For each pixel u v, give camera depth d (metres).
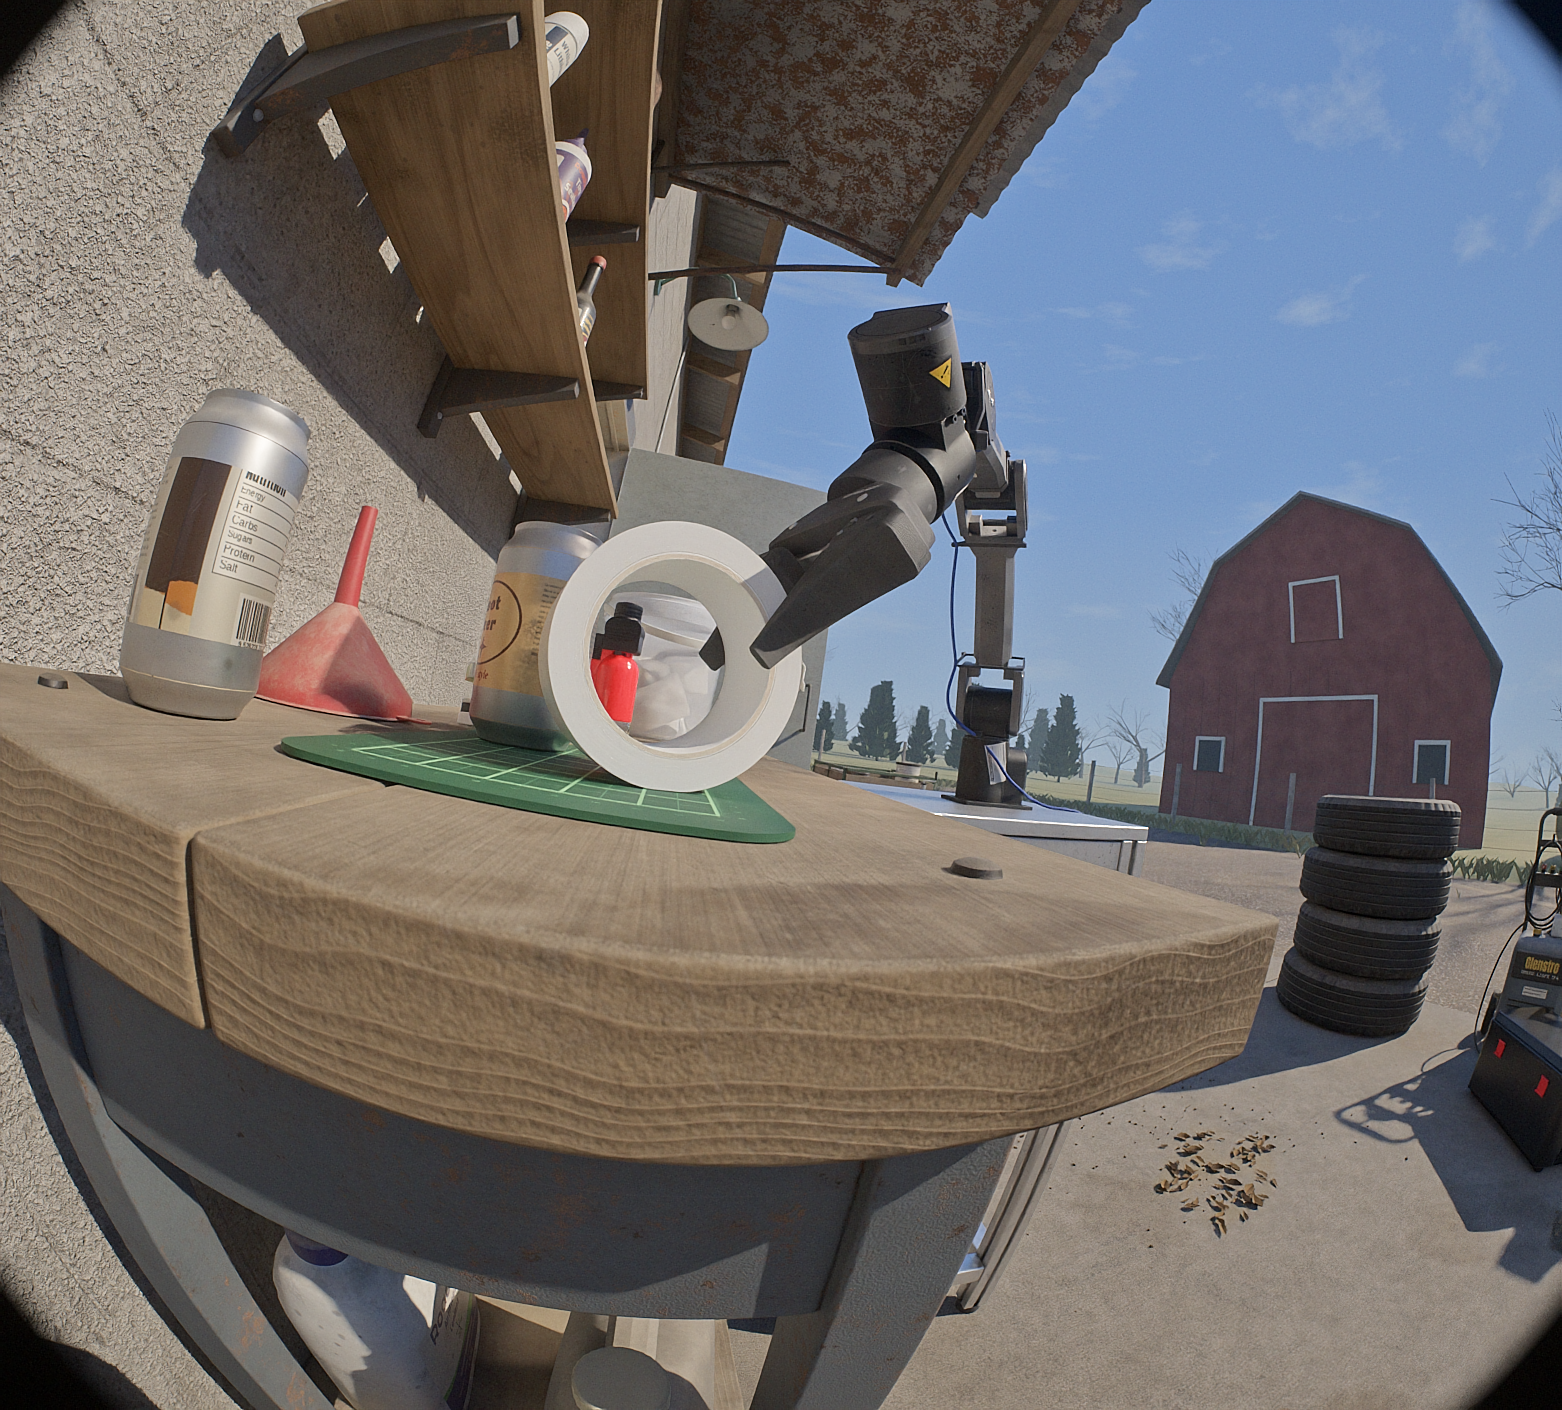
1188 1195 0.648
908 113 0.941
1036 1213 0.702
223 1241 0.149
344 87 0.144
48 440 0.096
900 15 0.651
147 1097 0.065
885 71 0.827
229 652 0.135
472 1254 0.091
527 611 0.269
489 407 0.628
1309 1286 0.271
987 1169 0.118
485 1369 0.192
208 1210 0.154
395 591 0.640
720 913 0.088
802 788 0.353
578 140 0.450
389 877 0.067
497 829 0.113
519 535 0.279
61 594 0.135
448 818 0.111
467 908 0.066
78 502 0.135
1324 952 1.304
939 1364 0.374
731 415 4.864
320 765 0.126
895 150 1.068
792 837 0.165
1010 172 1.219
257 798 0.079
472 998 0.061
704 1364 0.172
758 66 0.889
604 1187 0.104
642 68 0.386
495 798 0.136
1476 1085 0.444
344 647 0.278
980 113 0.840
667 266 2.013
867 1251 0.109
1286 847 6.217
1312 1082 0.906
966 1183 0.117
